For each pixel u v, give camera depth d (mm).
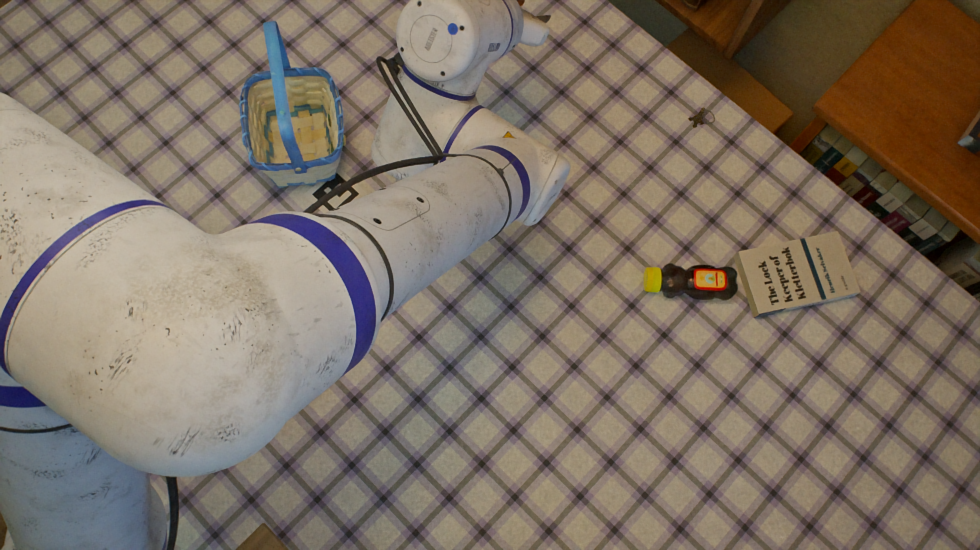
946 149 1254
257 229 481
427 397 1173
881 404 1185
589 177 1294
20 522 636
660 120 1331
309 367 447
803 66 1764
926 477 1152
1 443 531
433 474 1138
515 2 967
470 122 909
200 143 1298
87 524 651
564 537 1114
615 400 1178
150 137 1299
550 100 1339
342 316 477
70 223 401
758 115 1765
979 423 1179
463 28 819
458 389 1178
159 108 1317
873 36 1555
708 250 1258
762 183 1298
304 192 1274
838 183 1438
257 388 402
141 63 1344
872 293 1241
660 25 2050
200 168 1283
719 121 1333
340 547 1103
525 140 908
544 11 1396
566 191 1285
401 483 1133
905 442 1168
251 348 400
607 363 1196
